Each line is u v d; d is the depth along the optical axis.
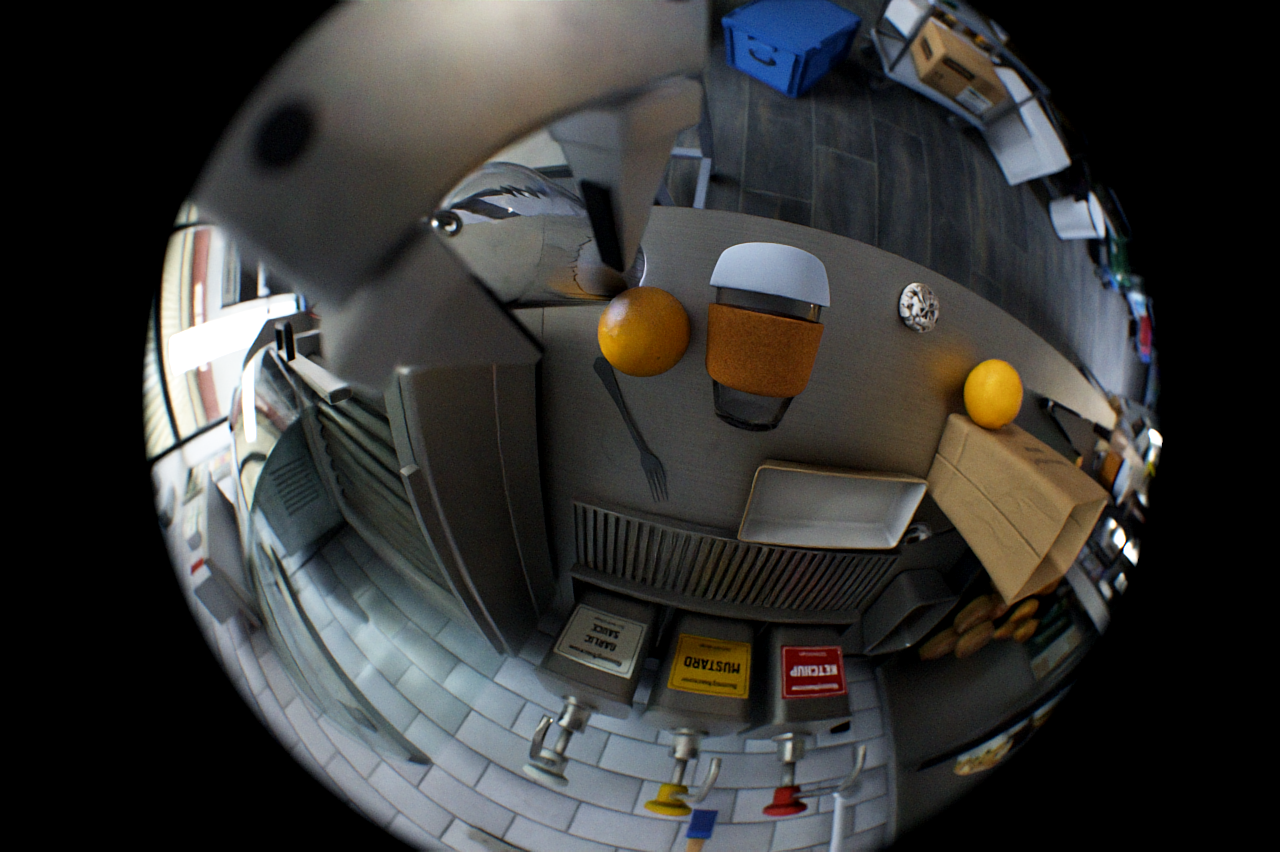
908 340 0.206
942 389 0.205
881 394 0.228
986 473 0.138
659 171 0.057
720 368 0.193
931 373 0.206
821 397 0.246
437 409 0.171
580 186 0.057
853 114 0.664
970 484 0.157
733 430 0.277
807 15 0.304
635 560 0.360
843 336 0.225
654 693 0.228
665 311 0.200
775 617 0.305
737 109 0.814
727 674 0.243
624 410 0.294
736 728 0.178
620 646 0.278
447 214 0.063
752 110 0.799
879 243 0.860
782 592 0.310
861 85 0.568
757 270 0.155
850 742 0.175
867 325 0.215
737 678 0.237
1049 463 0.081
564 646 0.264
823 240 0.204
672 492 0.315
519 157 0.286
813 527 0.277
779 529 0.280
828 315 0.223
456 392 0.188
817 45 0.386
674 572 0.337
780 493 0.280
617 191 0.054
